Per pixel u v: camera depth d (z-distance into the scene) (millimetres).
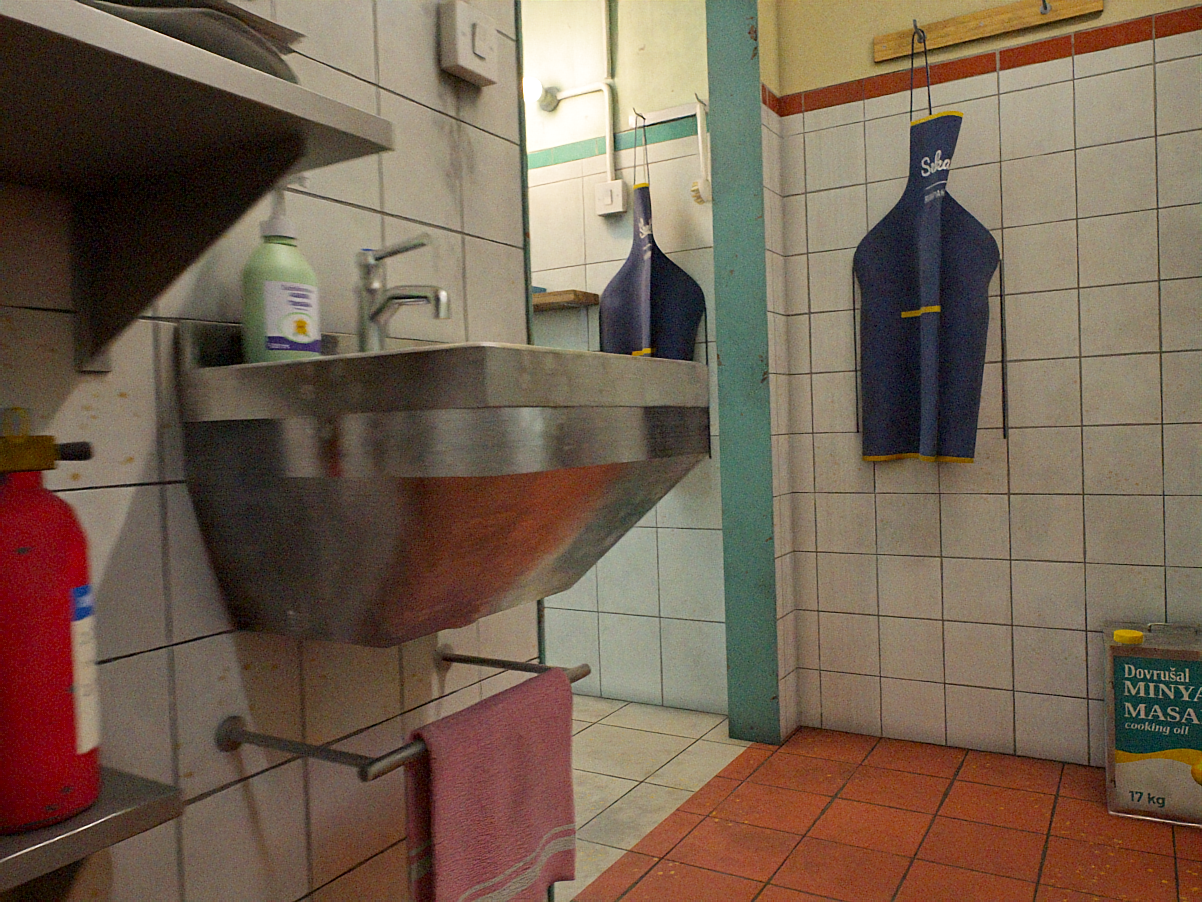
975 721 2134
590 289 2620
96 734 683
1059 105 1998
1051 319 2022
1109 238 1959
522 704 948
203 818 870
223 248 900
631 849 1701
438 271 1176
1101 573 1991
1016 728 2090
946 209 2082
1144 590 1951
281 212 962
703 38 2415
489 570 828
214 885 878
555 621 2725
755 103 2180
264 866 928
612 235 2577
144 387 826
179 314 858
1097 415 1983
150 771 824
